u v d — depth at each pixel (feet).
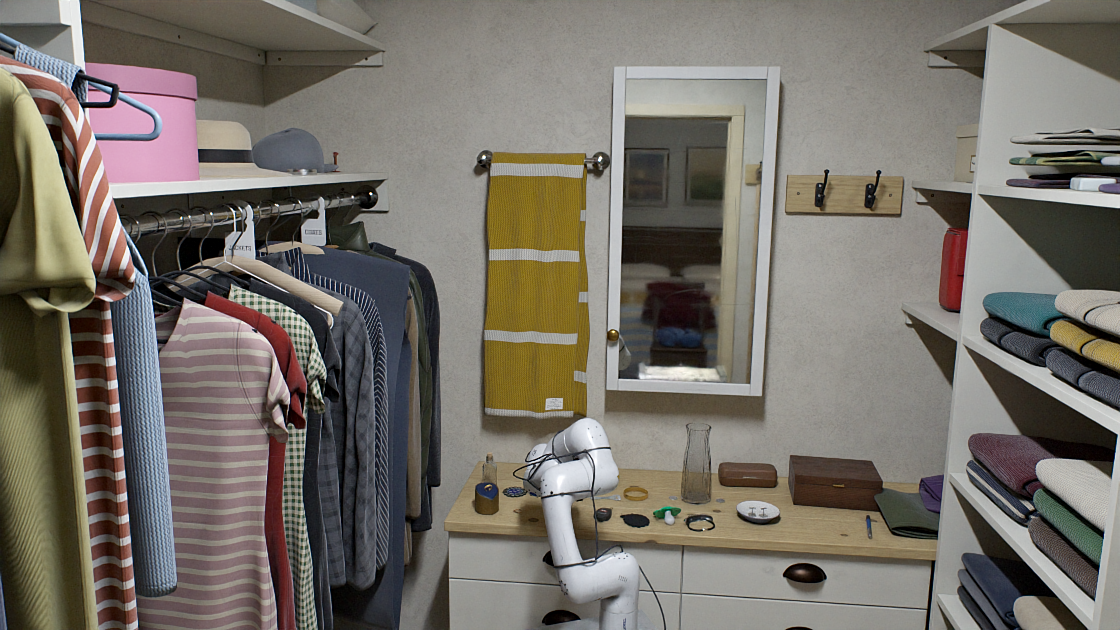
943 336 7.370
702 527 6.639
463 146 7.529
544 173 7.183
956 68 6.973
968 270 5.862
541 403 7.519
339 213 7.763
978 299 5.889
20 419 2.714
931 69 6.995
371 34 7.442
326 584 5.149
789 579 6.540
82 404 2.970
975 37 6.172
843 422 7.600
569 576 5.282
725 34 7.121
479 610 6.875
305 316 4.802
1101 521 4.226
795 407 7.623
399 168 7.627
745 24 7.090
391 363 6.082
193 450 4.245
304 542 4.824
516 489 7.322
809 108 7.154
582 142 7.410
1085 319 4.374
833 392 7.562
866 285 7.364
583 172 7.346
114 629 3.114
